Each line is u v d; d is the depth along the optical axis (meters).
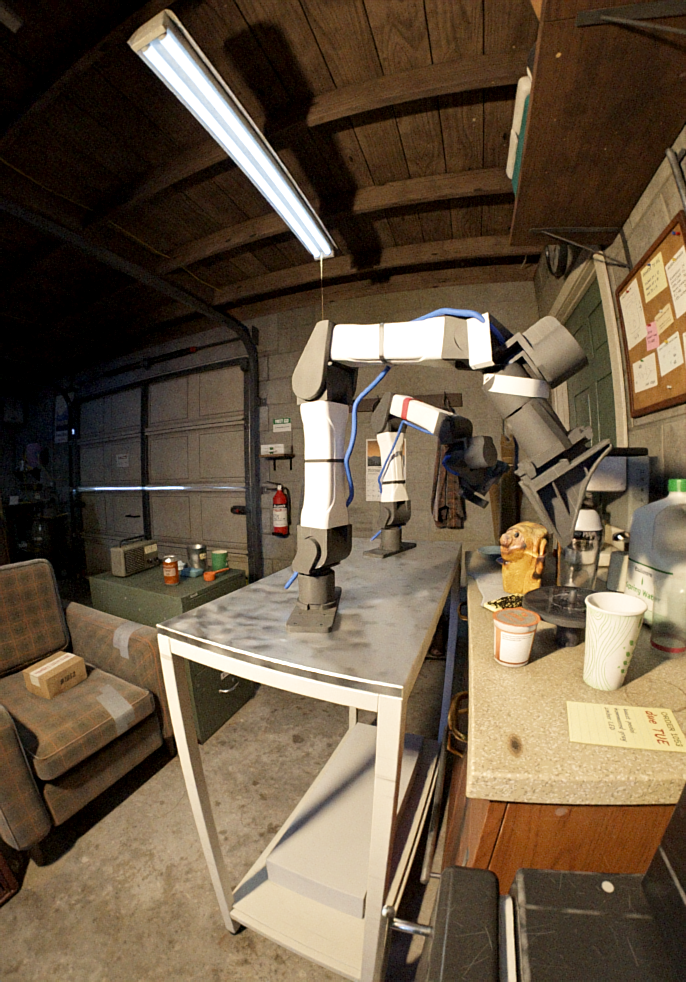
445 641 2.283
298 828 0.740
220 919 0.607
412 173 1.414
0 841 0.686
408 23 0.679
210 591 1.495
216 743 1.376
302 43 0.761
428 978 0.133
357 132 1.173
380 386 2.506
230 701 1.580
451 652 1.150
